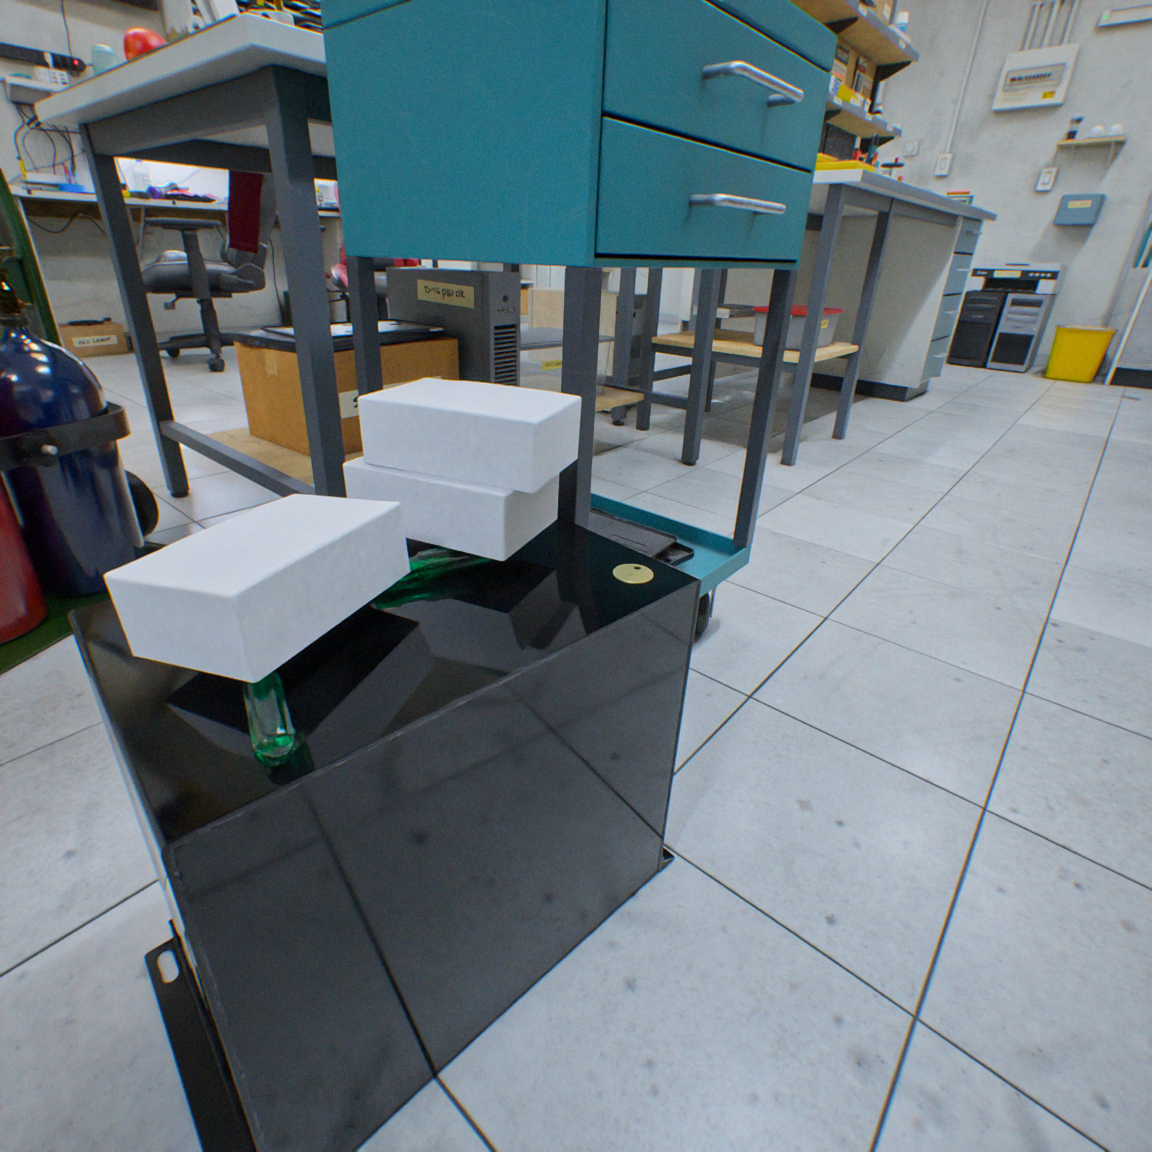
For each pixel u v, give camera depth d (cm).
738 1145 45.2
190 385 274.2
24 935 57.3
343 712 34.7
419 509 48.1
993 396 306.1
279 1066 36.1
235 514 146.5
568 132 51.4
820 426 239.3
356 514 40.8
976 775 78.5
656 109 54.6
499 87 54.5
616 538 101.5
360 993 38.8
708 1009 53.2
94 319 349.1
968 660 101.3
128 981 54.0
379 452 48.5
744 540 101.0
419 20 58.2
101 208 128.9
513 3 51.2
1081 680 97.3
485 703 37.8
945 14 384.8
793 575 126.6
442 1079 48.3
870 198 178.1
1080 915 62.0
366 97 65.9
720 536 106.2
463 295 144.0
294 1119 38.5
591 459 63.1
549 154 53.2
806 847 68.3
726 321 246.8
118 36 322.4
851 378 213.7
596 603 46.2
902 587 123.3
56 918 58.8
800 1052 50.6
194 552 35.9
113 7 317.9
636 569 51.3
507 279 141.4
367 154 68.5
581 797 49.1
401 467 48.3
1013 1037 52.1
